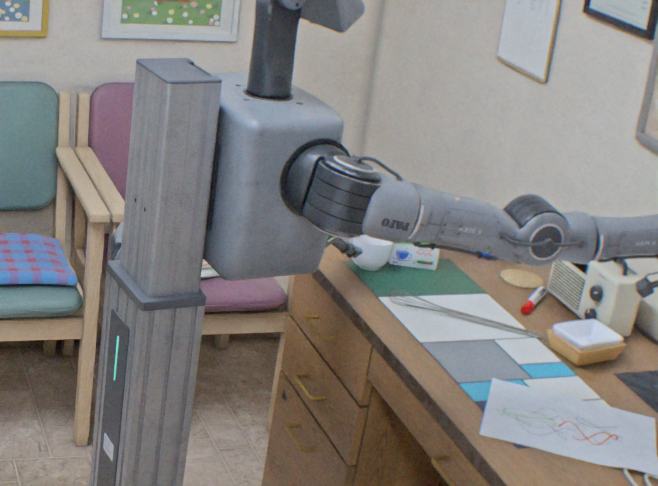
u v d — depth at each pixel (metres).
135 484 1.961
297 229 1.763
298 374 2.460
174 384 1.893
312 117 1.712
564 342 2.061
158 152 1.738
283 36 1.762
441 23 3.018
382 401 2.218
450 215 1.665
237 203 1.733
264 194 1.719
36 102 3.214
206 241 1.849
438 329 2.163
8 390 3.371
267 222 1.741
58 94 3.256
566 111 2.473
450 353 2.074
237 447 3.155
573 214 1.730
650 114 2.168
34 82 3.221
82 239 3.375
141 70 1.774
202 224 1.800
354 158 1.641
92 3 3.214
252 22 3.318
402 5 3.235
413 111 3.201
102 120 3.265
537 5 2.546
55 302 2.916
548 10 2.503
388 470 2.293
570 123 2.460
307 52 3.386
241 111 1.719
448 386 1.961
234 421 3.280
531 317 2.239
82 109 3.261
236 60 3.358
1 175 3.247
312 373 2.447
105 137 3.278
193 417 3.289
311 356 2.451
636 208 2.240
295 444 2.546
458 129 2.956
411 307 2.247
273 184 1.716
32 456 3.062
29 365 3.515
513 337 2.149
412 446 2.279
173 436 1.937
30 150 3.245
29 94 3.208
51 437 3.152
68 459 3.058
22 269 2.971
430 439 1.932
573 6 2.422
